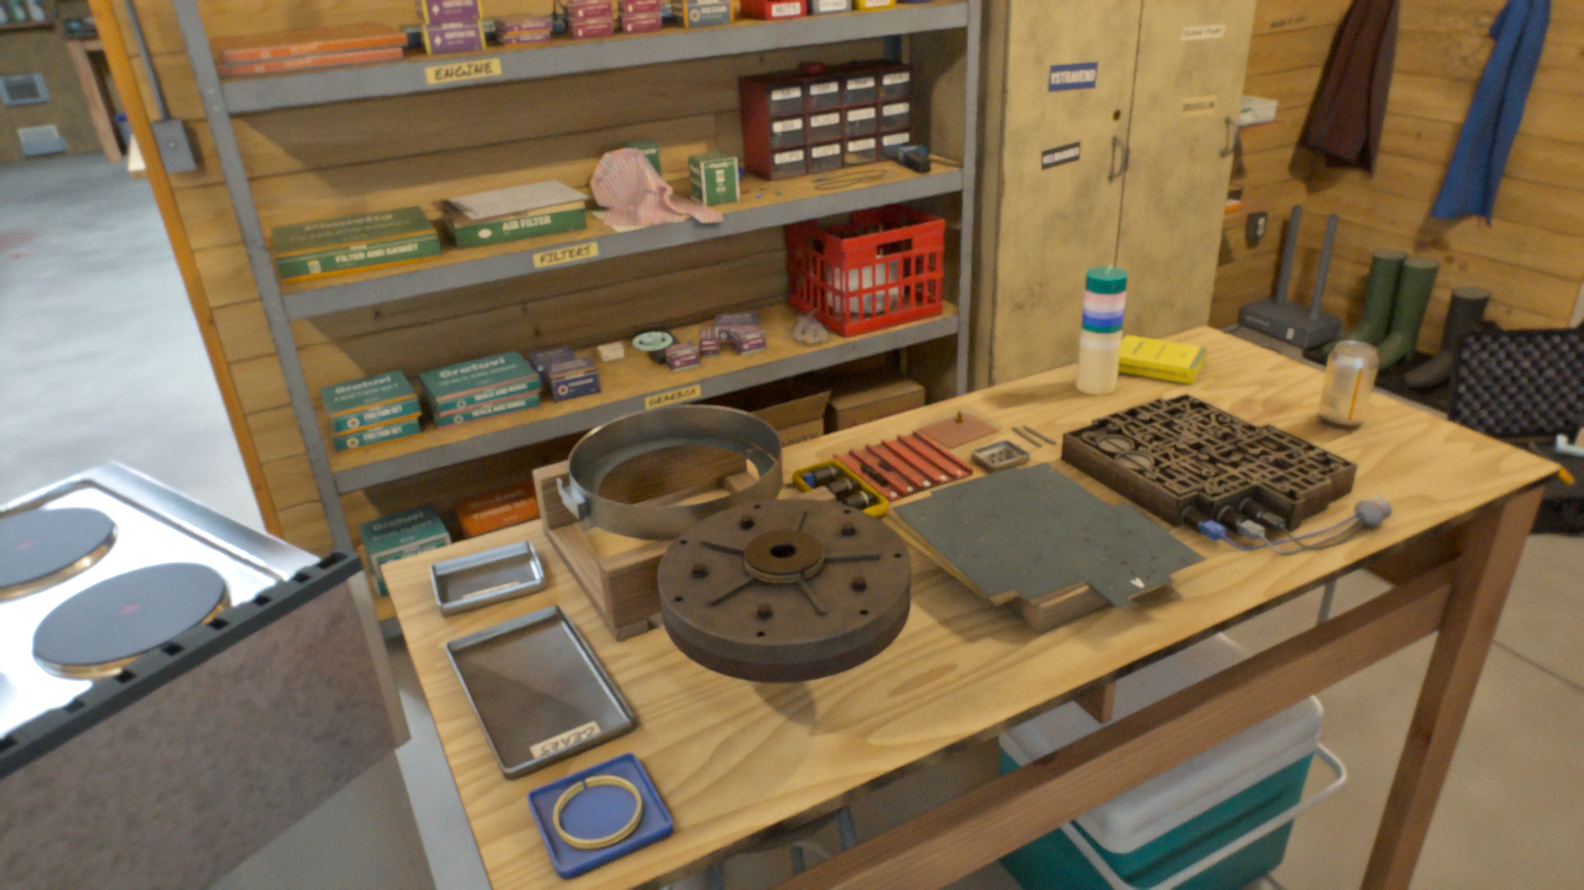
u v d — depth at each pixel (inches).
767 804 39.60
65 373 172.45
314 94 81.38
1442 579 61.74
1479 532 59.06
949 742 42.03
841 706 44.11
